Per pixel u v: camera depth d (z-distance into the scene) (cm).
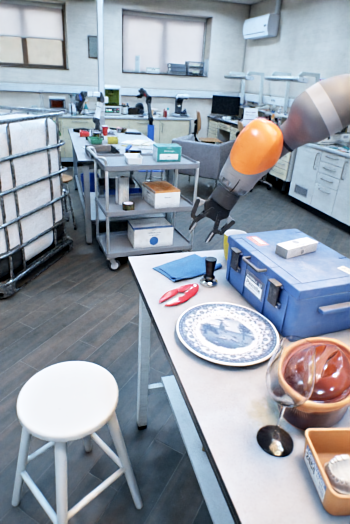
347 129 473.1
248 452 69.9
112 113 649.4
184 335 97.4
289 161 495.2
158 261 140.5
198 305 110.3
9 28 613.1
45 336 230.5
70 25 613.8
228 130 655.8
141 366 157.2
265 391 84.0
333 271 103.0
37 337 229.3
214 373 88.4
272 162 102.7
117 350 221.9
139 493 139.6
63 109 632.6
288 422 76.2
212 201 110.7
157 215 371.7
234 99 689.5
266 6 626.3
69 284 288.2
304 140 101.5
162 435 170.7
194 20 678.0
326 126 94.2
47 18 621.1
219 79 712.9
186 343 94.3
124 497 144.8
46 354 215.9
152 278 128.5
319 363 76.0
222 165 496.2
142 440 167.9
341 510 59.1
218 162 482.9
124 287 288.0
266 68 639.3
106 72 656.6
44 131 279.6
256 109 592.0
